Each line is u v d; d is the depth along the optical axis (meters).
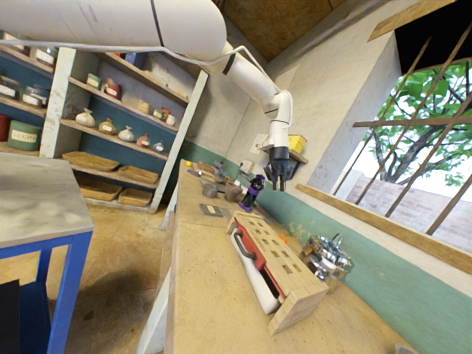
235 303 0.233
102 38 0.207
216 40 0.255
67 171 0.405
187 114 1.342
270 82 0.391
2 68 0.945
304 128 0.865
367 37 0.687
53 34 0.187
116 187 1.517
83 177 1.395
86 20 0.186
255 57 1.679
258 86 0.370
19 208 0.241
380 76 0.667
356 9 0.804
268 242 0.332
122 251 1.001
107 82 1.144
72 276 0.291
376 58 0.617
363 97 0.670
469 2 0.428
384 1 0.666
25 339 0.397
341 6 0.926
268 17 1.239
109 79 1.138
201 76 1.273
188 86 1.498
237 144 1.764
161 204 1.834
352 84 0.680
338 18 0.914
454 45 0.541
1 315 0.366
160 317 0.409
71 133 1.141
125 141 1.231
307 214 0.668
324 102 0.795
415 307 0.338
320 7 1.002
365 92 0.663
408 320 0.341
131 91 1.313
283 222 0.773
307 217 0.663
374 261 0.428
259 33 1.431
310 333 0.241
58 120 0.973
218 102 1.693
